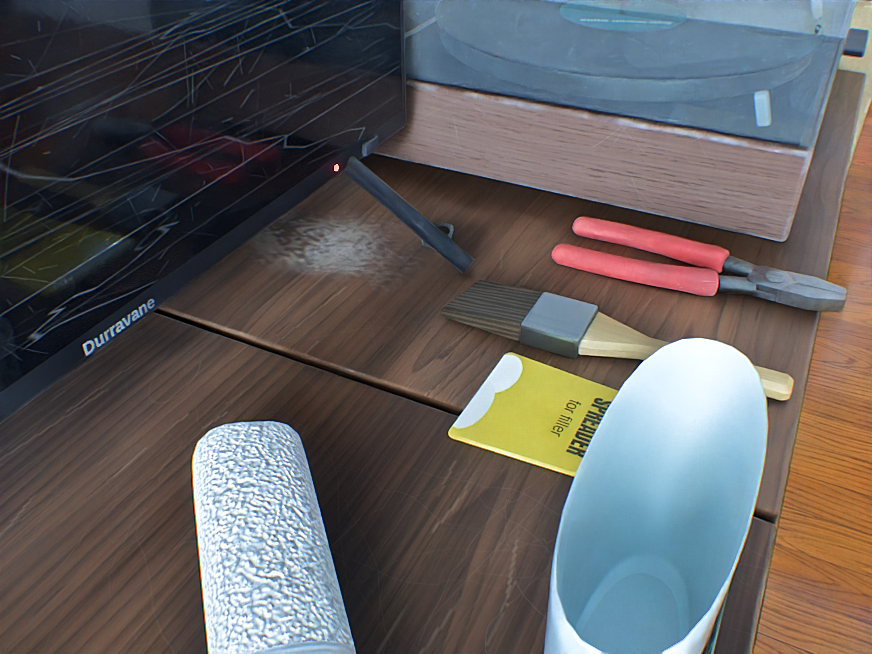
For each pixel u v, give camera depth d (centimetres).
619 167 53.8
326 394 41.6
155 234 36.4
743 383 26.6
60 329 32.9
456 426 39.2
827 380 127.1
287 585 26.8
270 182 43.2
